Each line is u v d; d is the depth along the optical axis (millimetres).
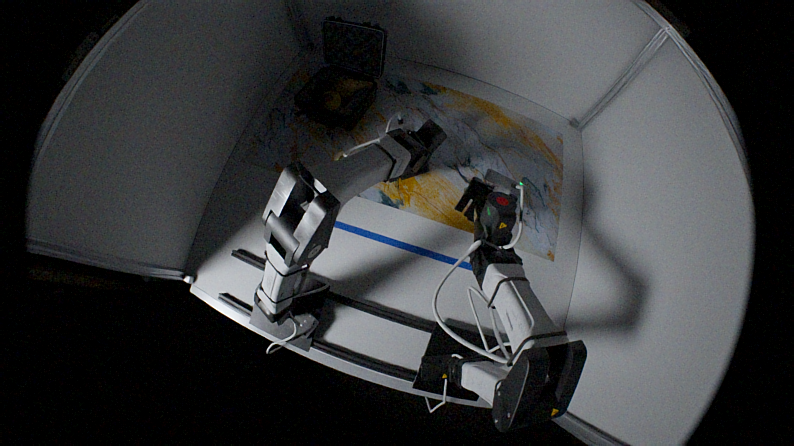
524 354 217
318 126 771
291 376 1362
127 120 293
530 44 566
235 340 1405
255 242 688
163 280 1145
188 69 416
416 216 702
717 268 121
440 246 683
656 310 279
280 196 313
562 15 393
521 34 546
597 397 344
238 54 570
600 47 409
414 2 570
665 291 267
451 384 575
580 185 726
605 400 311
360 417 1302
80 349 1138
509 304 312
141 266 440
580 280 623
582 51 472
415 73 825
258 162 746
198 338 1394
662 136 312
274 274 389
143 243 461
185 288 1477
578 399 406
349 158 357
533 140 761
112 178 302
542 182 725
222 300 629
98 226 278
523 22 498
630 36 282
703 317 130
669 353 189
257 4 497
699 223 187
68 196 162
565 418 386
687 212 229
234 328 1424
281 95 809
